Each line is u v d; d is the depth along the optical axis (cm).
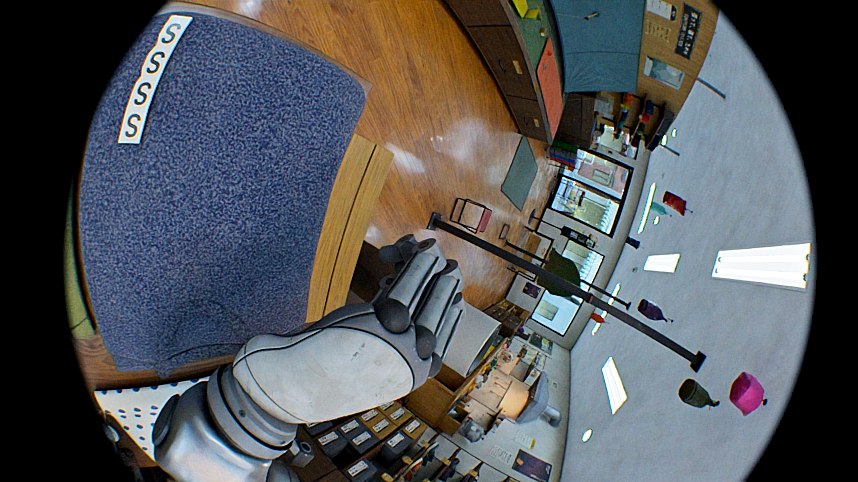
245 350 8.7
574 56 136.4
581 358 419.0
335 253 72.5
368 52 78.4
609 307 125.9
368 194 73.0
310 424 126.6
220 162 10.6
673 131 248.8
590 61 135.2
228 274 14.5
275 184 15.2
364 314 9.7
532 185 402.1
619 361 234.5
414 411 219.5
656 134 206.5
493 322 77.8
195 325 12.5
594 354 352.6
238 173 12.2
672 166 251.7
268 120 12.0
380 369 9.7
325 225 64.6
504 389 315.8
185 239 10.1
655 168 360.8
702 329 95.0
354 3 54.4
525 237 541.7
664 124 172.6
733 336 54.4
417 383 11.5
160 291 8.7
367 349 9.3
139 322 6.6
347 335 9.2
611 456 117.3
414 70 104.3
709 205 123.4
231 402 7.0
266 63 9.1
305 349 8.9
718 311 80.9
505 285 593.9
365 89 21.9
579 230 551.6
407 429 162.0
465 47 119.8
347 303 151.4
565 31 108.6
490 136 204.9
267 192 14.9
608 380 241.3
